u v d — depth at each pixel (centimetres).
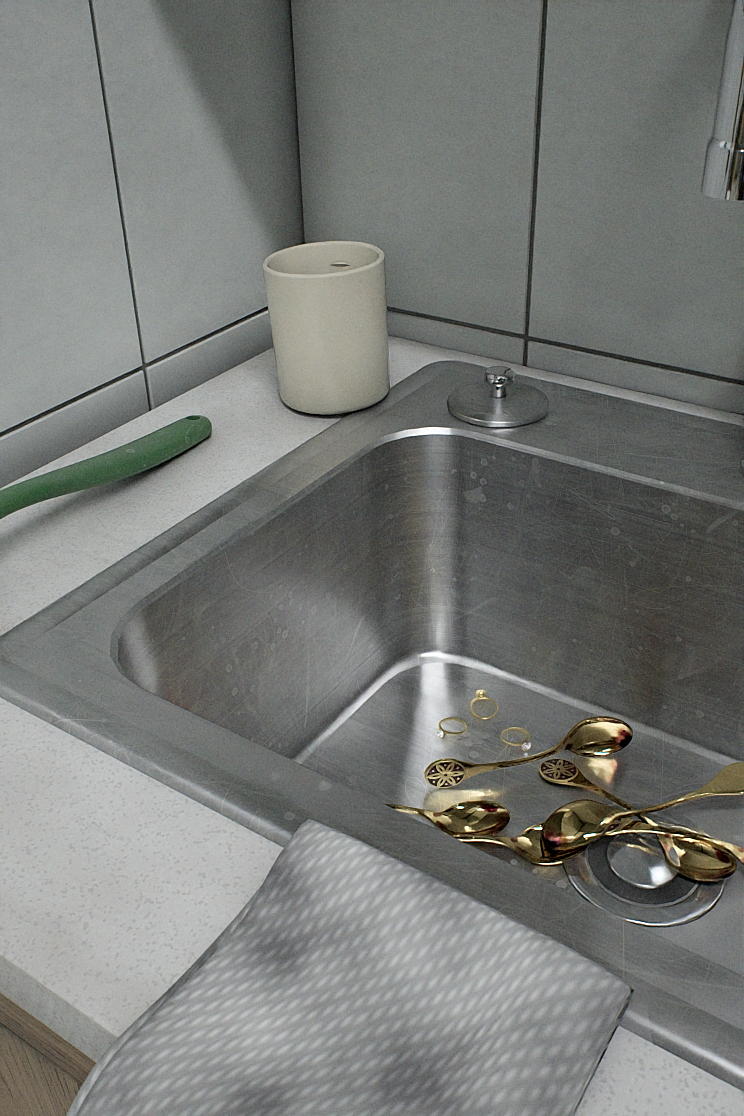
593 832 60.8
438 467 70.9
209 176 74.7
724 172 38.2
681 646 66.7
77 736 45.9
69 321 68.1
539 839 62.6
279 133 79.4
